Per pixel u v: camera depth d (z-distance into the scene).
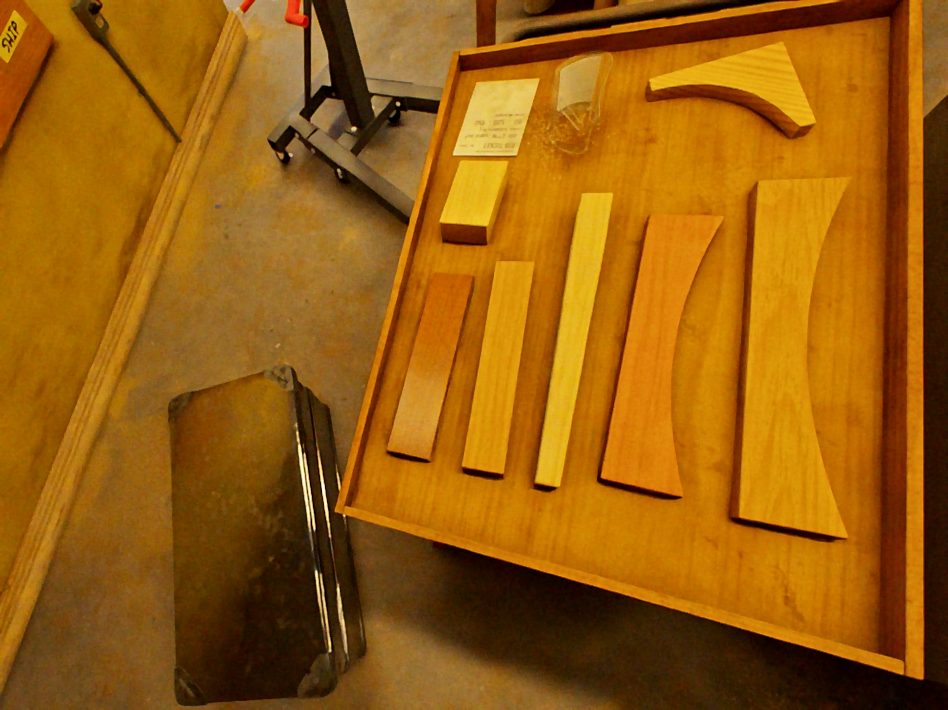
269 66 2.156
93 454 1.844
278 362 1.657
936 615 0.513
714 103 0.610
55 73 1.486
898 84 0.527
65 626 1.653
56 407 1.695
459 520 0.573
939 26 1.221
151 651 1.506
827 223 0.509
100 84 1.634
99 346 1.815
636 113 0.645
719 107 0.606
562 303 0.581
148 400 1.824
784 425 0.471
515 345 0.586
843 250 0.513
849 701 0.929
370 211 1.706
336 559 1.203
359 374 1.529
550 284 0.618
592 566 0.510
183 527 1.196
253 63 2.205
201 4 1.997
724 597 0.464
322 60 2.038
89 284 1.732
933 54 1.207
